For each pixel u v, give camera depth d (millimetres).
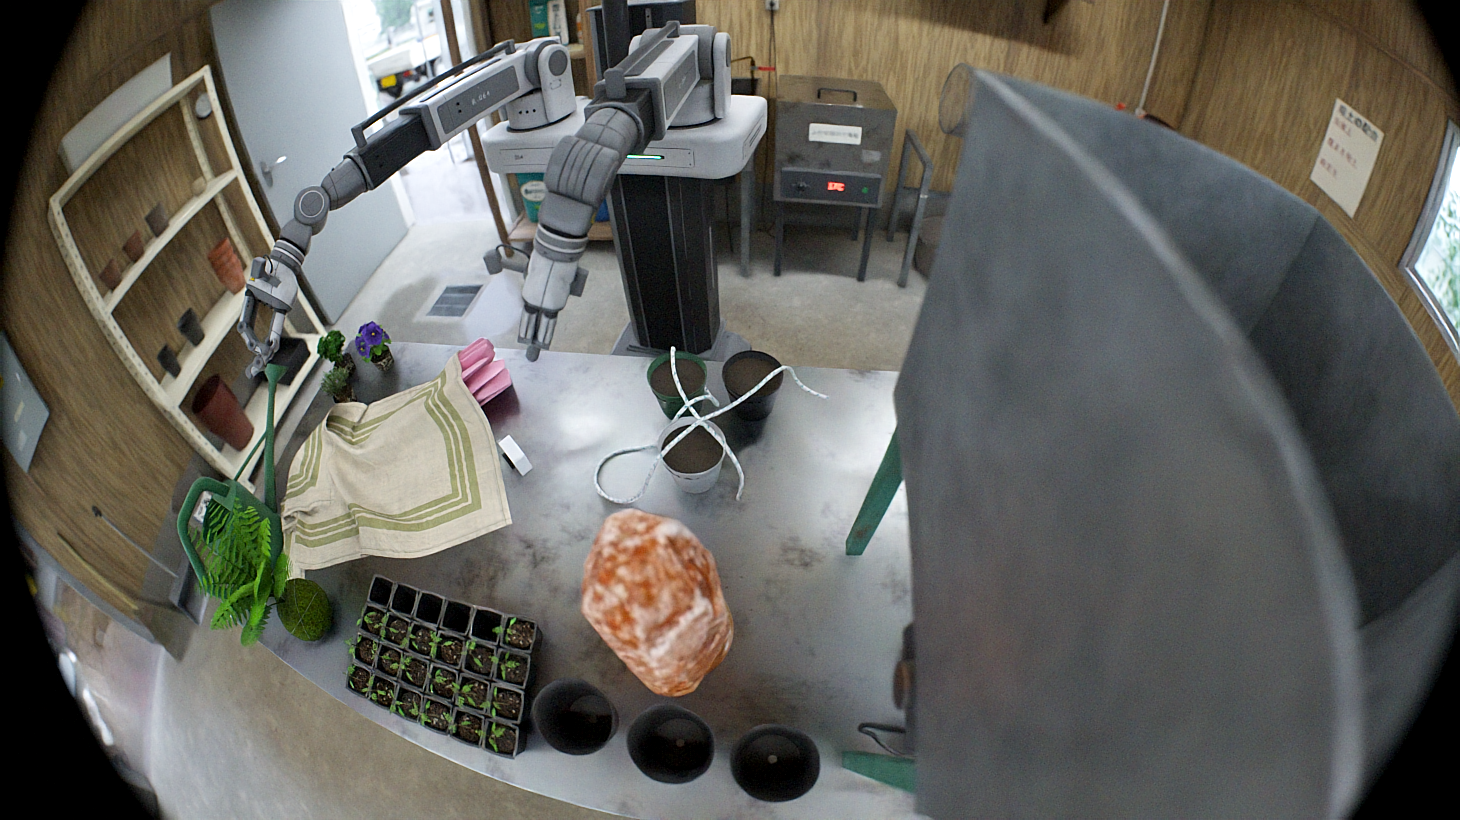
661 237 1242
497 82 713
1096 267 123
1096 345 124
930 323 301
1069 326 140
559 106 840
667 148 803
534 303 492
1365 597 92
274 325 439
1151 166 215
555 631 511
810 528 622
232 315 1228
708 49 707
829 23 1797
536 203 2362
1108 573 102
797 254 2418
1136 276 103
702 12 1796
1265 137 1118
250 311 412
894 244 2506
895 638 513
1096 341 124
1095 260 124
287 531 530
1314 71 662
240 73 1009
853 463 691
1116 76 1681
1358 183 606
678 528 387
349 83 1828
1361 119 483
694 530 619
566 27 1781
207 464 1228
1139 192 230
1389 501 95
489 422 731
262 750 592
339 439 649
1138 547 92
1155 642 74
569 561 580
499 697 412
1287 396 238
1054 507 139
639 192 1152
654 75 551
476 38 1829
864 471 682
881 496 466
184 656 657
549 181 444
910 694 244
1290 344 237
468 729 376
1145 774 55
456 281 2312
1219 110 1394
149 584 656
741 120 832
